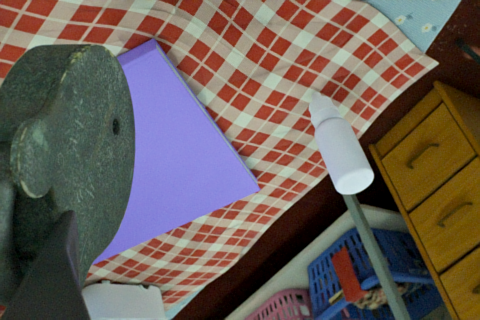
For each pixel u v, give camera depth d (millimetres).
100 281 530
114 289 526
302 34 360
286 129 430
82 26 315
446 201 1703
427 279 1895
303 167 471
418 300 2185
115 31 325
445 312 2175
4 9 296
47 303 129
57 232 168
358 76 404
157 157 399
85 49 198
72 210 185
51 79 183
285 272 2120
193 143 397
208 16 334
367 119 444
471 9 1614
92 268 510
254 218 511
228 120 404
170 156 402
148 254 515
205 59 358
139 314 524
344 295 1857
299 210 2205
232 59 364
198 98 383
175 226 470
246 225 517
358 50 384
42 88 181
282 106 409
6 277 162
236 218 504
